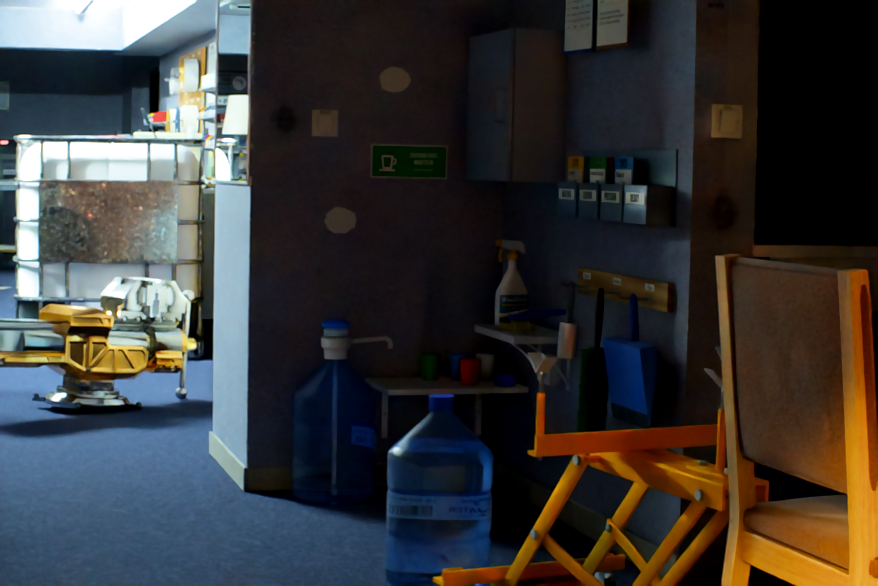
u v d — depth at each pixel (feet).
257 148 17.018
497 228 17.853
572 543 15.137
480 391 16.927
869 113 13.969
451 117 17.606
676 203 13.650
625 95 14.670
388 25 17.325
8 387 24.508
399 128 17.447
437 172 17.595
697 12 13.258
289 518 15.947
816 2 22.933
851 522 8.107
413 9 17.391
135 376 22.865
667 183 13.789
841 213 13.957
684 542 13.588
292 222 17.186
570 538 15.345
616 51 14.861
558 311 15.910
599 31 14.796
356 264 17.423
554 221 16.394
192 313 28.680
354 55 17.243
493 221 17.833
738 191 13.485
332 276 17.356
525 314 15.786
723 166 13.428
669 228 13.784
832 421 8.210
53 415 21.939
